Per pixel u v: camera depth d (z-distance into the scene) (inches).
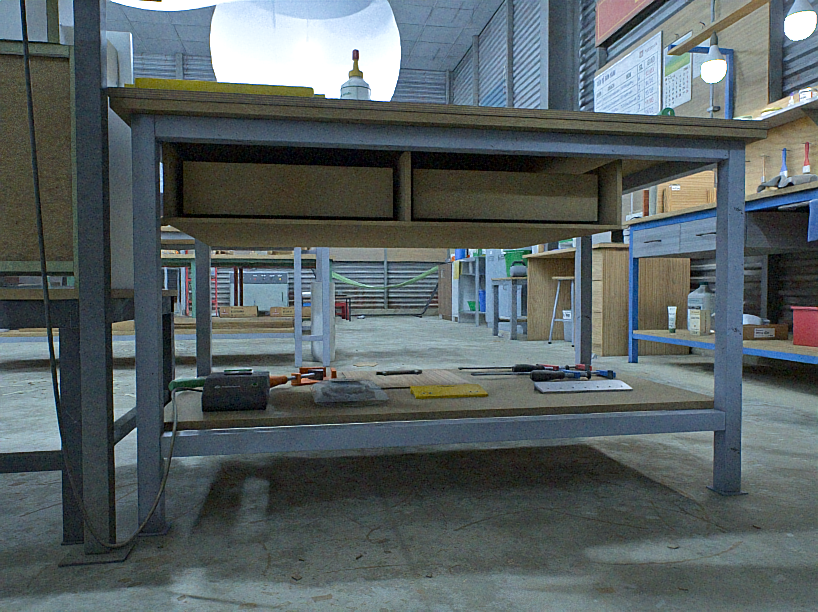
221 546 42.77
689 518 47.71
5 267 41.91
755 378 122.38
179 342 212.71
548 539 43.78
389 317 403.56
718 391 53.96
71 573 38.75
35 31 41.54
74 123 42.40
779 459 64.14
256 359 159.23
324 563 40.05
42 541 43.73
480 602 34.99
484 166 63.20
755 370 133.98
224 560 40.55
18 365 148.01
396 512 49.21
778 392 105.53
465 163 61.67
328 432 46.99
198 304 71.37
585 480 57.30
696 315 131.25
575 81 235.90
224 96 43.74
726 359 52.95
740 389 53.25
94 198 40.41
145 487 44.73
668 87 177.33
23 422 83.52
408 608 34.35
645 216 145.94
